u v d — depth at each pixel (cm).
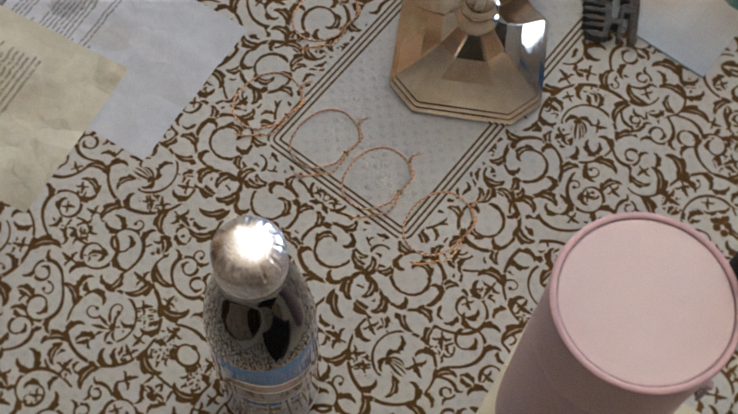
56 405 83.3
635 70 95.4
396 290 87.2
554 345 62.0
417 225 89.4
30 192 90.2
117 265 87.8
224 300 63.4
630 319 60.6
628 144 92.6
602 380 59.3
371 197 90.4
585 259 61.9
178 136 92.4
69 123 92.7
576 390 62.9
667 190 90.9
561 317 60.6
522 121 93.3
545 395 67.3
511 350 85.3
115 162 91.4
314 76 94.9
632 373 59.4
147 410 83.2
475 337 85.7
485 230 89.3
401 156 91.8
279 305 63.7
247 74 94.9
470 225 89.5
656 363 59.6
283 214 89.7
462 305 86.8
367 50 96.0
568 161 91.9
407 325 86.1
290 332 66.0
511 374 74.3
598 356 59.7
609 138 92.8
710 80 95.1
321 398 83.7
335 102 93.9
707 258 62.1
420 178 91.1
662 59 95.9
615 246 62.3
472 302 86.9
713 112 93.9
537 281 87.6
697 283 61.4
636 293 61.2
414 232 89.2
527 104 92.9
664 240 62.5
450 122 93.2
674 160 92.0
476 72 91.9
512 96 92.4
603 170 91.6
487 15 88.4
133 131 92.5
